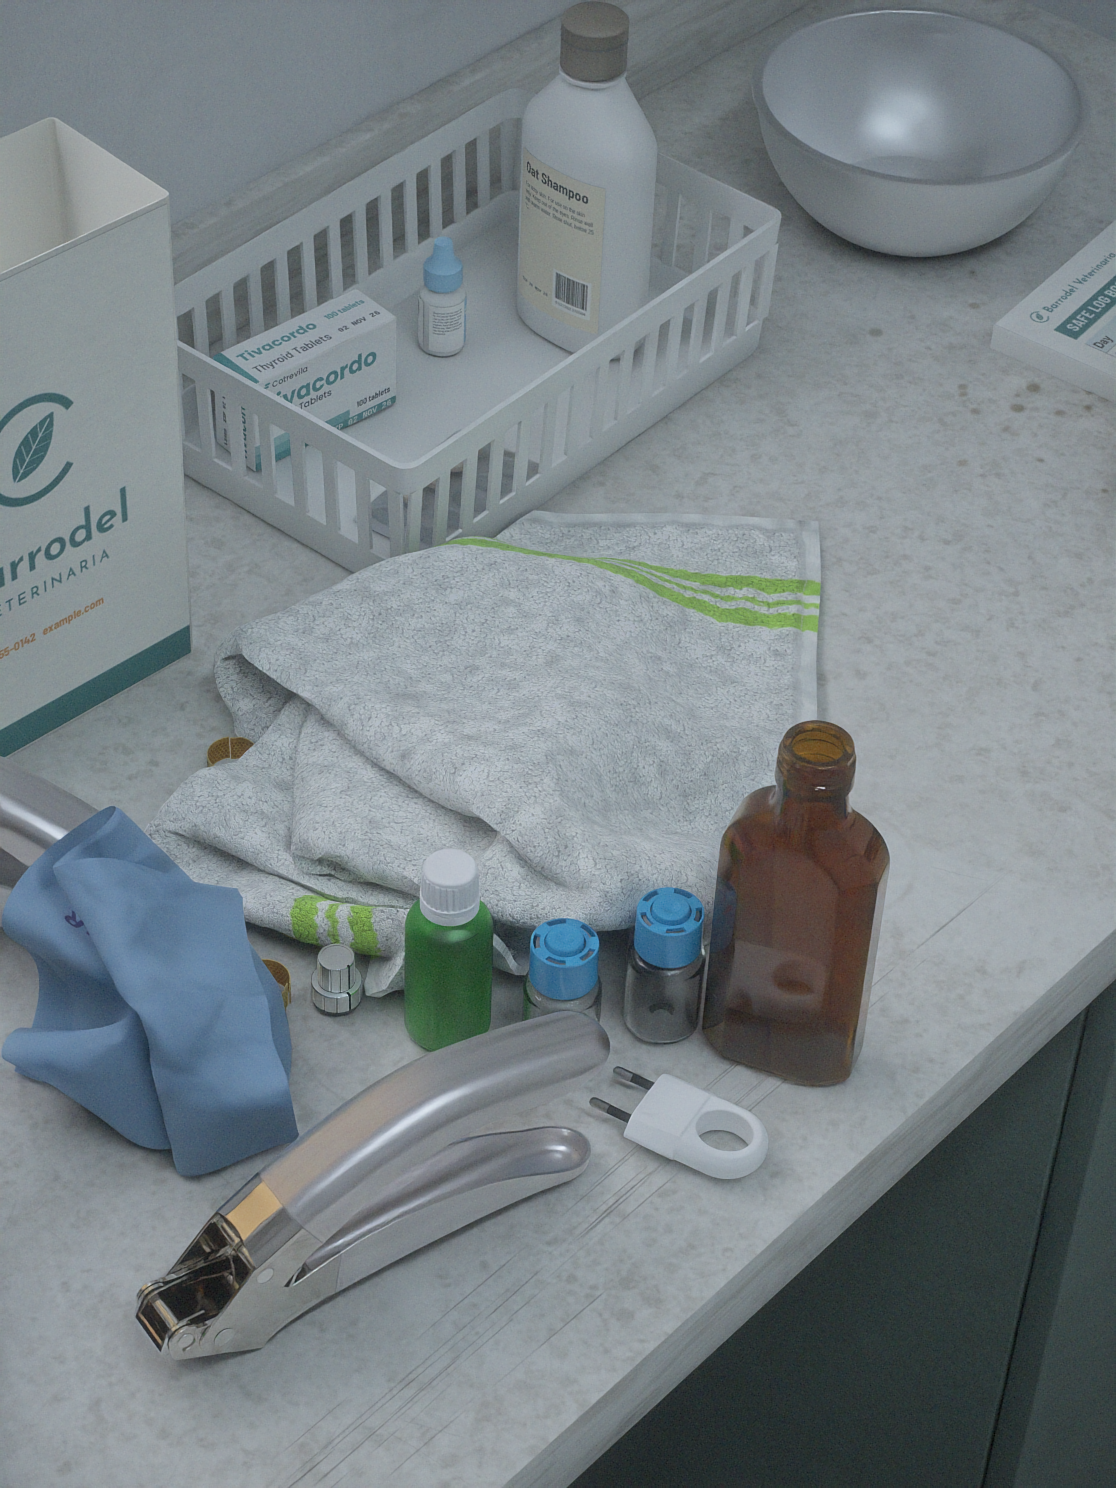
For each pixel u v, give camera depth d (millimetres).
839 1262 1672
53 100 1416
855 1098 1222
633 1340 1135
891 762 1361
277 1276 1099
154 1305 1103
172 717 1365
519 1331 1136
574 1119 1209
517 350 1564
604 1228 1172
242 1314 1101
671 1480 1912
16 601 1293
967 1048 1243
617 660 1354
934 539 1472
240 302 1560
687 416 1533
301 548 1451
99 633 1341
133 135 1467
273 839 1272
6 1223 1163
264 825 1275
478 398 1535
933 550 1466
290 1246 1093
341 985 1233
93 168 1269
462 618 1356
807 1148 1203
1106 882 1312
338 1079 1220
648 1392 1148
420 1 1579
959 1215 1579
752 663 1396
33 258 1201
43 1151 1189
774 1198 1185
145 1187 1178
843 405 1544
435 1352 1128
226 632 1406
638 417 1507
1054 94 1658
